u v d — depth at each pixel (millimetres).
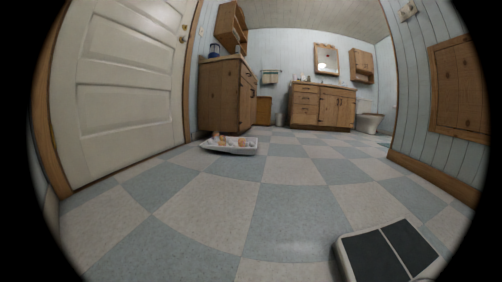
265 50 2095
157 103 572
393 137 515
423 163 235
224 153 746
